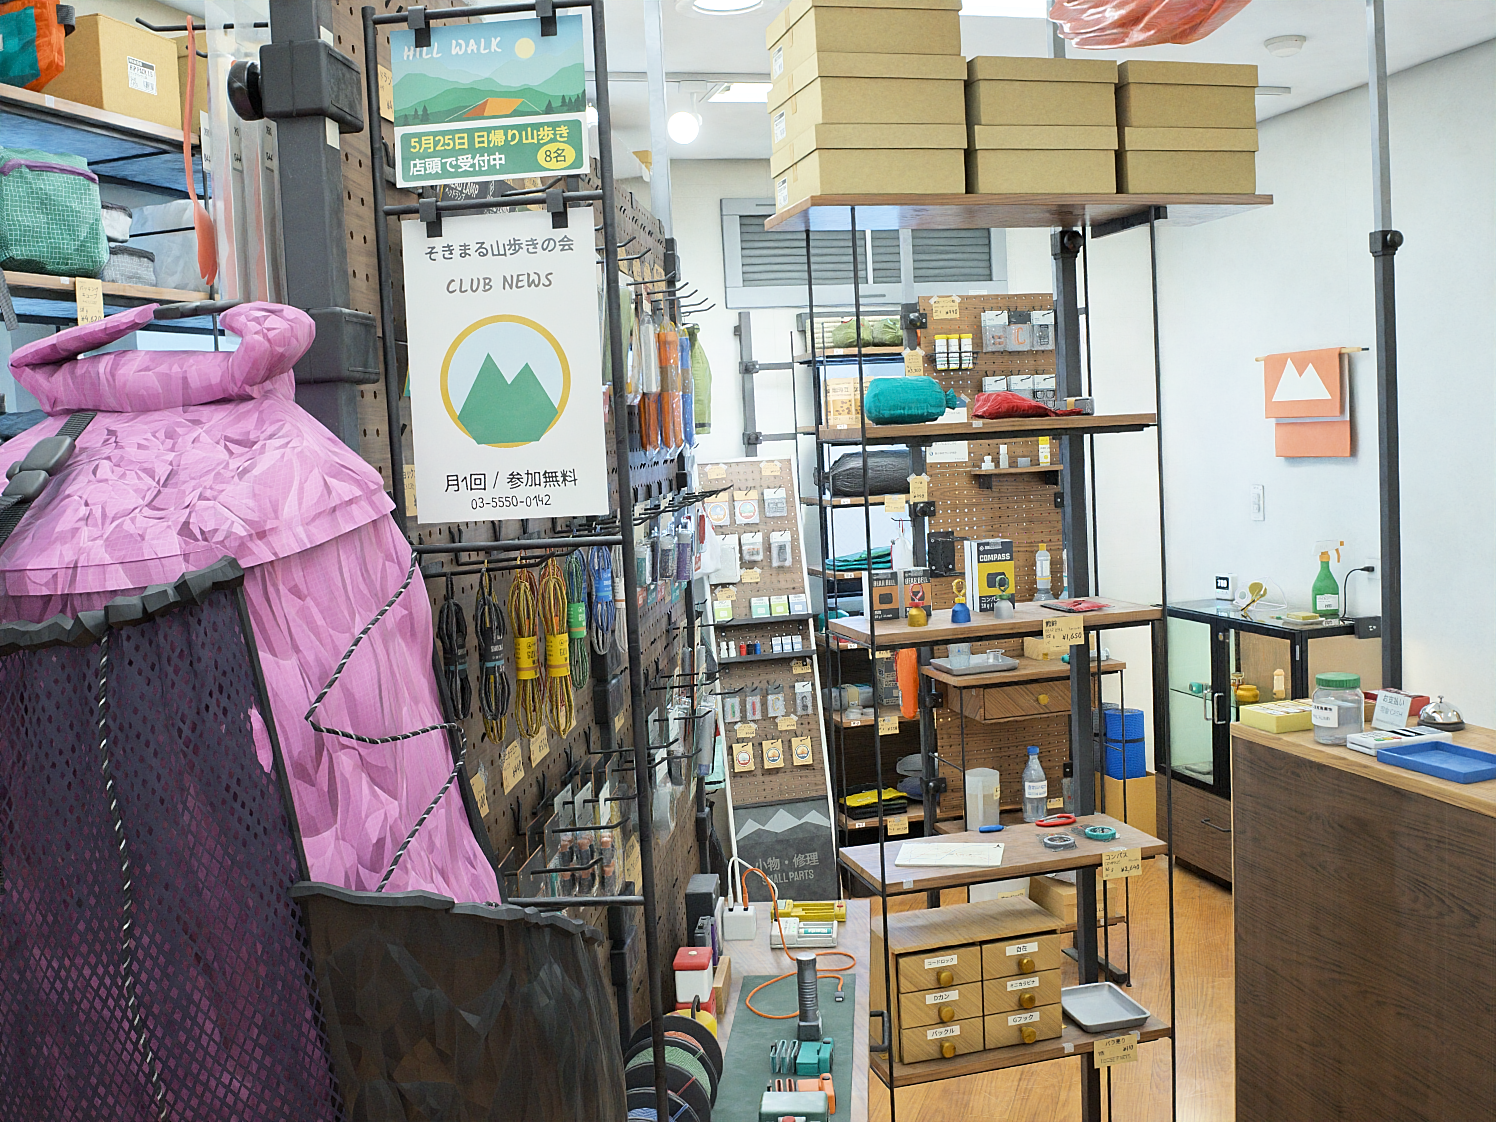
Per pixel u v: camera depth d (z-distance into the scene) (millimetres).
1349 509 4474
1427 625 4171
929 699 4018
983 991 2547
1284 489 4788
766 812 4774
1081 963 2850
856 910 2377
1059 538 4120
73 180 2177
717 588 4840
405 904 662
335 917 671
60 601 651
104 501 669
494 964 684
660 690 2151
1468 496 3975
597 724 1660
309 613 687
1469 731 2666
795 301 5070
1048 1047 2554
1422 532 4165
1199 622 4692
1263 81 4170
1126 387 5442
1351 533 4473
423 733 767
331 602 698
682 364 2087
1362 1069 2530
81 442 724
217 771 642
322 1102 682
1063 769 4169
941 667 3917
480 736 1189
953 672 3844
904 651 4021
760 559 4890
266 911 657
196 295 2458
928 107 2358
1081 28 2018
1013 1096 3366
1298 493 4717
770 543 4890
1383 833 2442
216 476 678
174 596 632
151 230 2574
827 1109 1543
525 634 1135
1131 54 3797
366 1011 680
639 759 919
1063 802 5033
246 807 651
